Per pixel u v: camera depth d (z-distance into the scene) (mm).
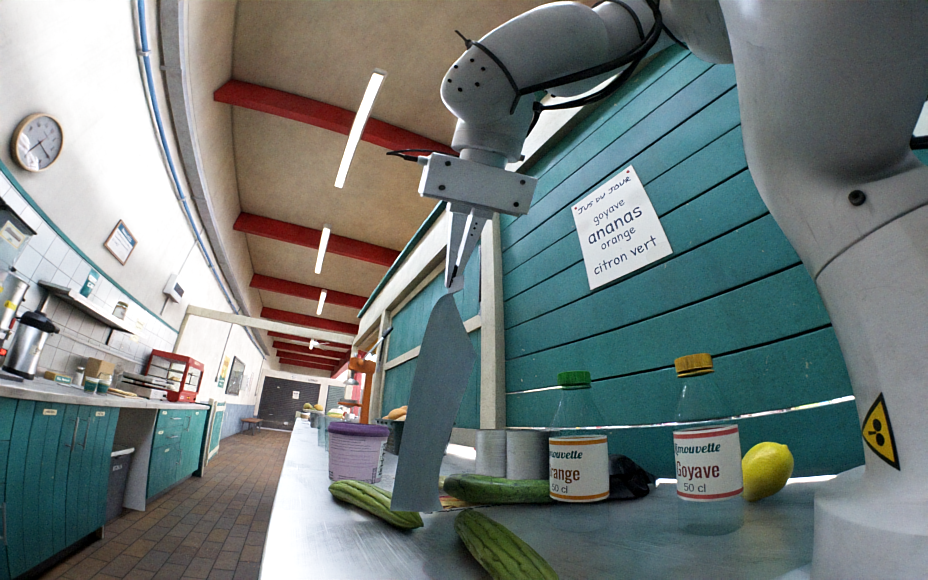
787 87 54
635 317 545
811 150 66
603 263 647
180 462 1738
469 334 1186
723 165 419
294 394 9835
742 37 54
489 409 828
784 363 295
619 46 199
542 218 901
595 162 737
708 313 417
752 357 338
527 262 915
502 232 1103
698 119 469
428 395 317
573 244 752
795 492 197
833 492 57
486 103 228
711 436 207
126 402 1064
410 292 2086
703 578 111
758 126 82
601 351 596
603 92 230
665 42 195
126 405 1063
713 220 433
